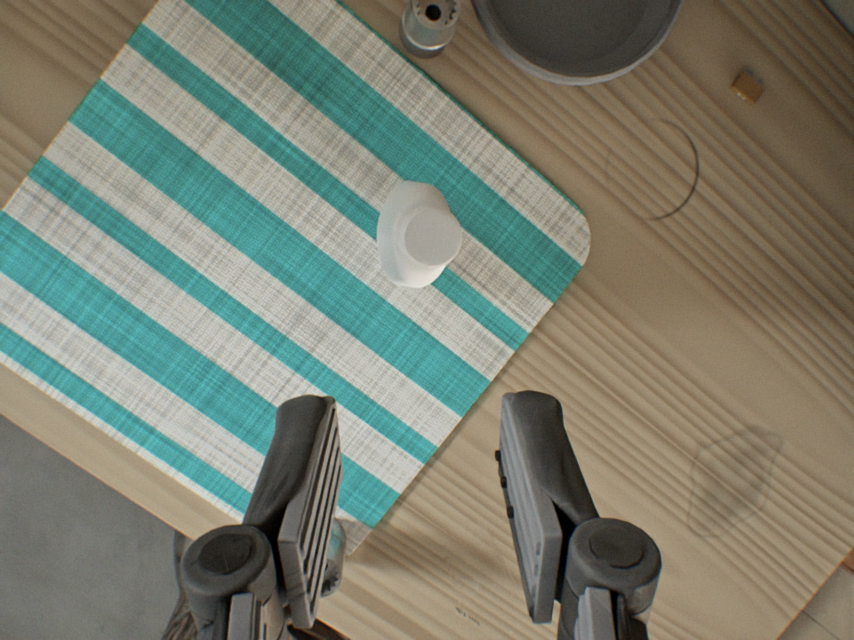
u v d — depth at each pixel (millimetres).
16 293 340
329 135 349
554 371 390
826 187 395
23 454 1230
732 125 381
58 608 1285
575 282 383
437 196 253
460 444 389
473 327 376
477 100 359
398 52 347
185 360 357
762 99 381
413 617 402
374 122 351
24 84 328
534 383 389
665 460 409
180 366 357
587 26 355
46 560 1267
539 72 339
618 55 354
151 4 330
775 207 393
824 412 419
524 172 366
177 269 349
